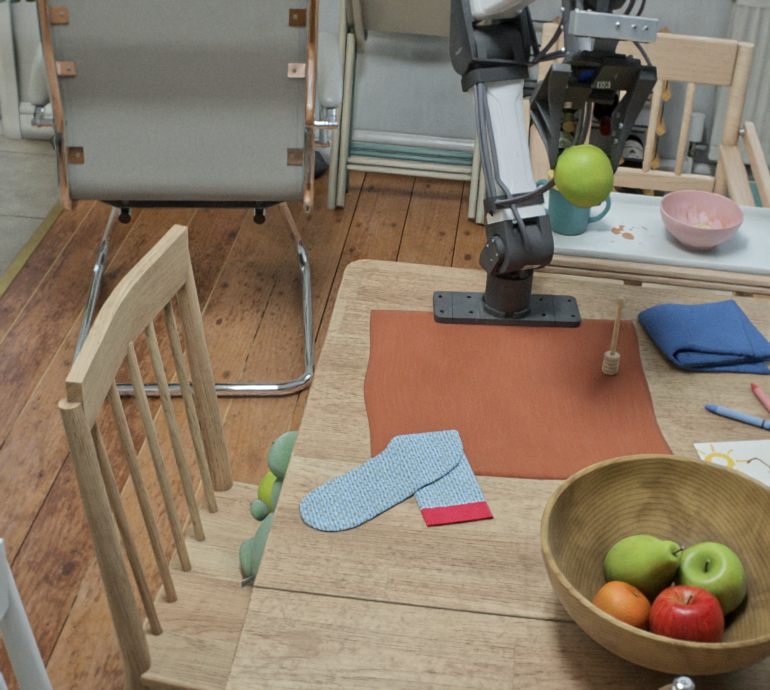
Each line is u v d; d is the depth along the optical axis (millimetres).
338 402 1597
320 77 2677
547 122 1427
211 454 1866
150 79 2539
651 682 1232
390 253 3470
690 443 1559
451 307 1776
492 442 1542
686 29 3572
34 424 2763
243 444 2743
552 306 1792
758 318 1814
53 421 2776
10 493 2569
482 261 1737
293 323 3154
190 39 2464
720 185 2395
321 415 1572
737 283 1889
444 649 1258
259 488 1844
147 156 2650
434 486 1463
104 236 3276
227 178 2685
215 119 2626
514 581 1344
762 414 1617
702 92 3665
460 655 1252
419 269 1883
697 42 2279
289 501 1435
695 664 1143
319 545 1376
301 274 3300
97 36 2445
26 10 3763
